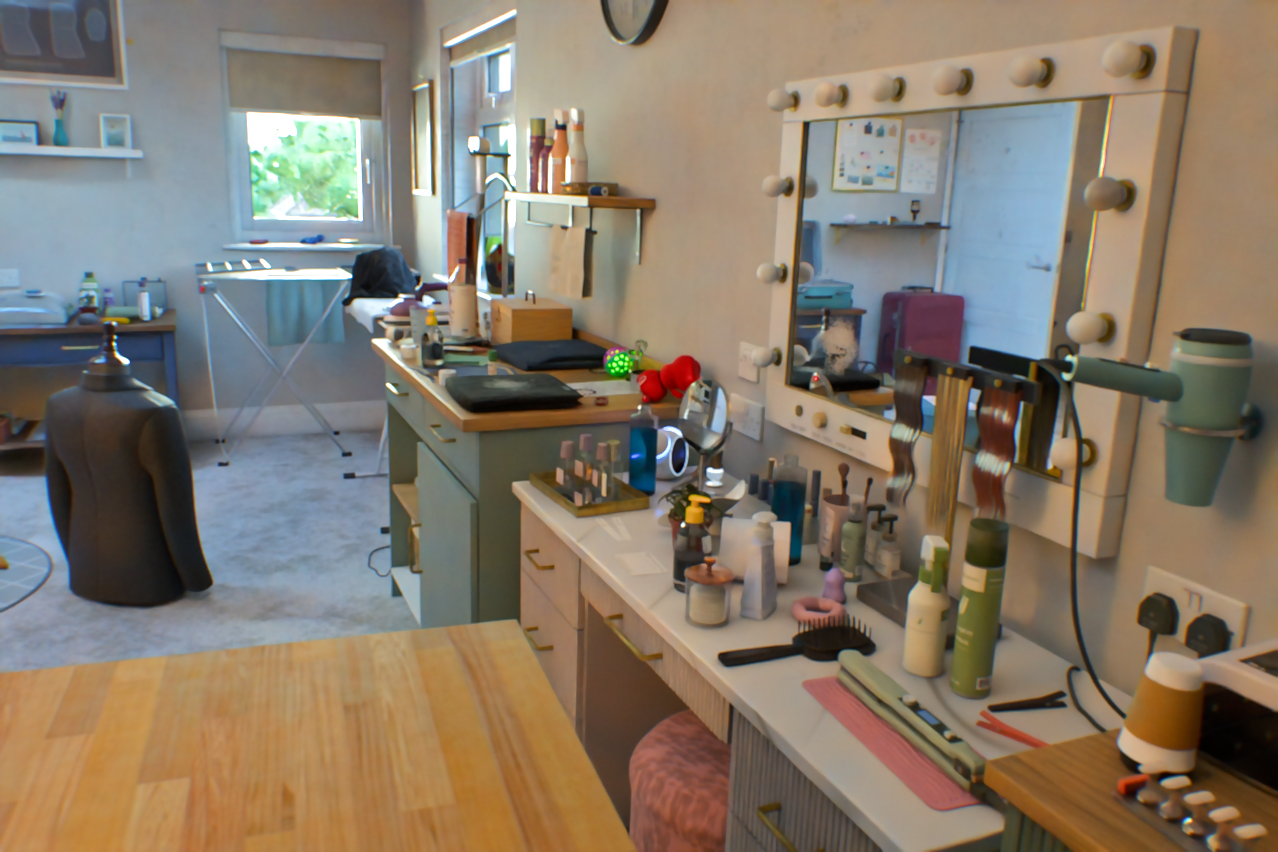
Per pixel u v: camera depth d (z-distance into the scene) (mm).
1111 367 1170
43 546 3885
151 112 5057
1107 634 1453
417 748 890
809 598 1619
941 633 1404
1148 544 1380
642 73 2774
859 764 1195
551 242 3042
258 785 829
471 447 2354
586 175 2974
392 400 3272
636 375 2596
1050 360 1174
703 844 1651
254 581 3616
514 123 4429
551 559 2089
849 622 1502
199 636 3174
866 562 1820
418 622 3101
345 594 3529
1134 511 1398
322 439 5599
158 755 867
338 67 5399
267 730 911
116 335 4672
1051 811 881
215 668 1022
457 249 3550
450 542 2531
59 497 3429
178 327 5330
